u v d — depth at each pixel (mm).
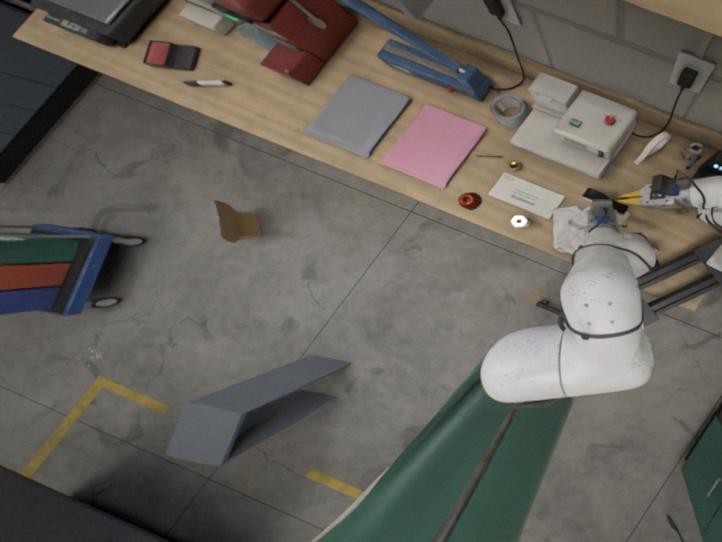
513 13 490
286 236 1574
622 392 1511
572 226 648
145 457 1494
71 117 1625
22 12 1366
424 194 677
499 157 683
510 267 1559
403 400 1511
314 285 1555
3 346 1536
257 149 1609
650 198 469
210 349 1532
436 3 564
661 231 670
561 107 599
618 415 1503
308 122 691
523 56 634
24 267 1287
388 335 1535
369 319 1541
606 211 394
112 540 1110
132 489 1483
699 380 1514
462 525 508
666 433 1496
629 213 673
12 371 1526
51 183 1598
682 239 668
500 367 187
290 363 1419
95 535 1106
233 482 1484
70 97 1614
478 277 1555
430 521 497
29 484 1163
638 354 183
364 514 471
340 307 1546
